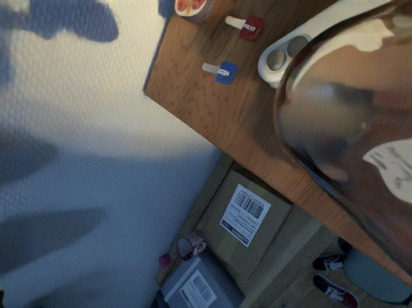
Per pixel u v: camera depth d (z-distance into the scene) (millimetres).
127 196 452
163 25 290
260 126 193
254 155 196
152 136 400
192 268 629
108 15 237
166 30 280
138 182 451
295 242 502
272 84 170
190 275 635
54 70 231
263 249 463
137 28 268
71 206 358
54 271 423
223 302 556
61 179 314
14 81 212
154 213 581
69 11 212
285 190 178
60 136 277
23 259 350
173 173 532
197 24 244
